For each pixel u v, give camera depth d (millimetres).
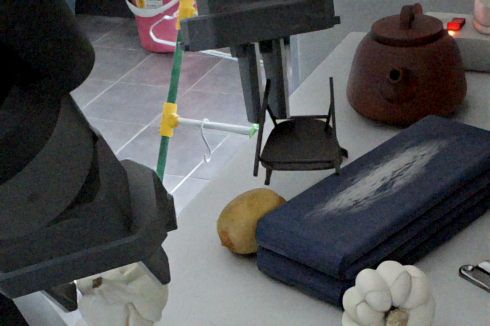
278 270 747
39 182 506
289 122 844
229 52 3938
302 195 770
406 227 740
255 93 808
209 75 3770
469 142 814
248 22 779
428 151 806
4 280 597
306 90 1040
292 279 739
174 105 2450
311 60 1273
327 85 1045
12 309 1189
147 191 588
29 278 599
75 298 672
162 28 3923
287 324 715
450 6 1161
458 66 935
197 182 3095
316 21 793
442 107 930
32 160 496
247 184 888
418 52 914
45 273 596
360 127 958
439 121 850
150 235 586
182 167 3186
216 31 774
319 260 710
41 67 466
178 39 2438
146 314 661
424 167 787
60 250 583
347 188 772
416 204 744
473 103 977
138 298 657
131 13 4357
